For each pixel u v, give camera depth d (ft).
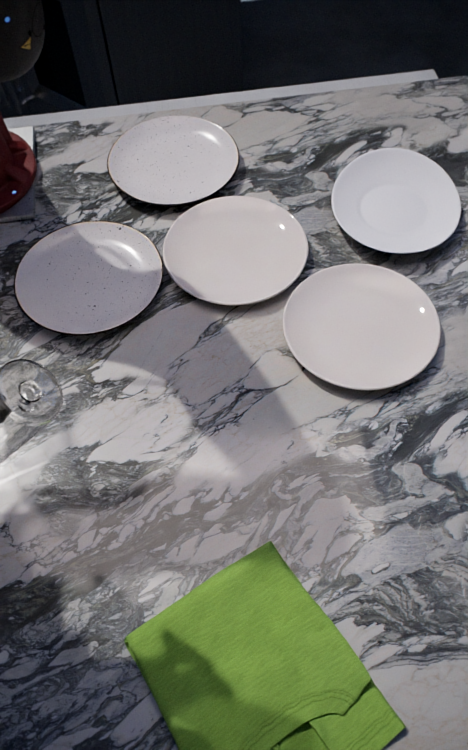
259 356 2.869
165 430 2.695
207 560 2.424
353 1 9.298
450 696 2.184
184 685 2.185
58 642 2.289
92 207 3.333
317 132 3.590
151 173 3.410
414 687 2.199
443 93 3.739
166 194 3.334
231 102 3.743
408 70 8.503
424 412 2.719
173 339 2.921
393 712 2.146
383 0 9.299
